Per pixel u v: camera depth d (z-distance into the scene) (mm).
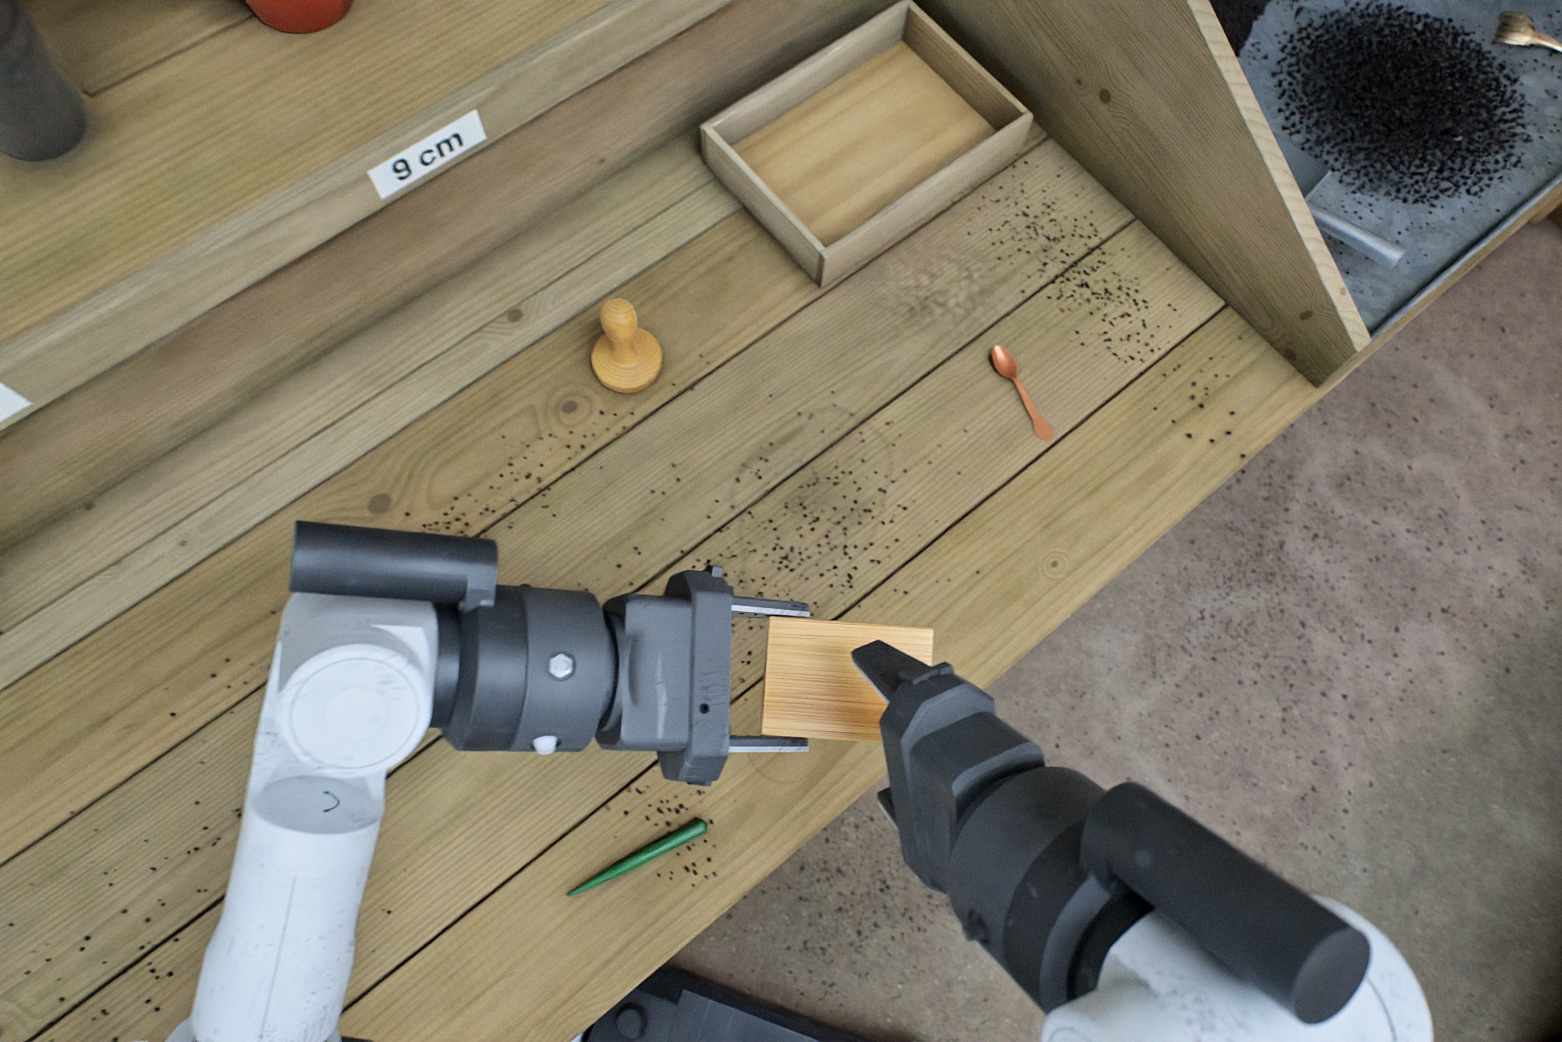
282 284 906
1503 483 1994
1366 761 1801
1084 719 1809
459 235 1011
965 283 1071
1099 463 1006
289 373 1001
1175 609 1884
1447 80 1146
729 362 1030
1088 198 1113
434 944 838
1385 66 1133
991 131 1130
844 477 992
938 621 947
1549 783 1799
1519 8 1221
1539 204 1131
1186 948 345
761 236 1081
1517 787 1795
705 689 556
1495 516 1970
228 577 936
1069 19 1015
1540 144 1154
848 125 1126
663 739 543
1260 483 1976
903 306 1059
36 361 535
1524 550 1948
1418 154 1137
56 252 552
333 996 519
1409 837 1759
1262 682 1843
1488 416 2043
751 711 912
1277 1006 323
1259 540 1936
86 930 833
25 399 548
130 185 568
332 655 433
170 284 552
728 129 1083
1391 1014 330
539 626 506
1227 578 1908
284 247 584
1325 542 1939
